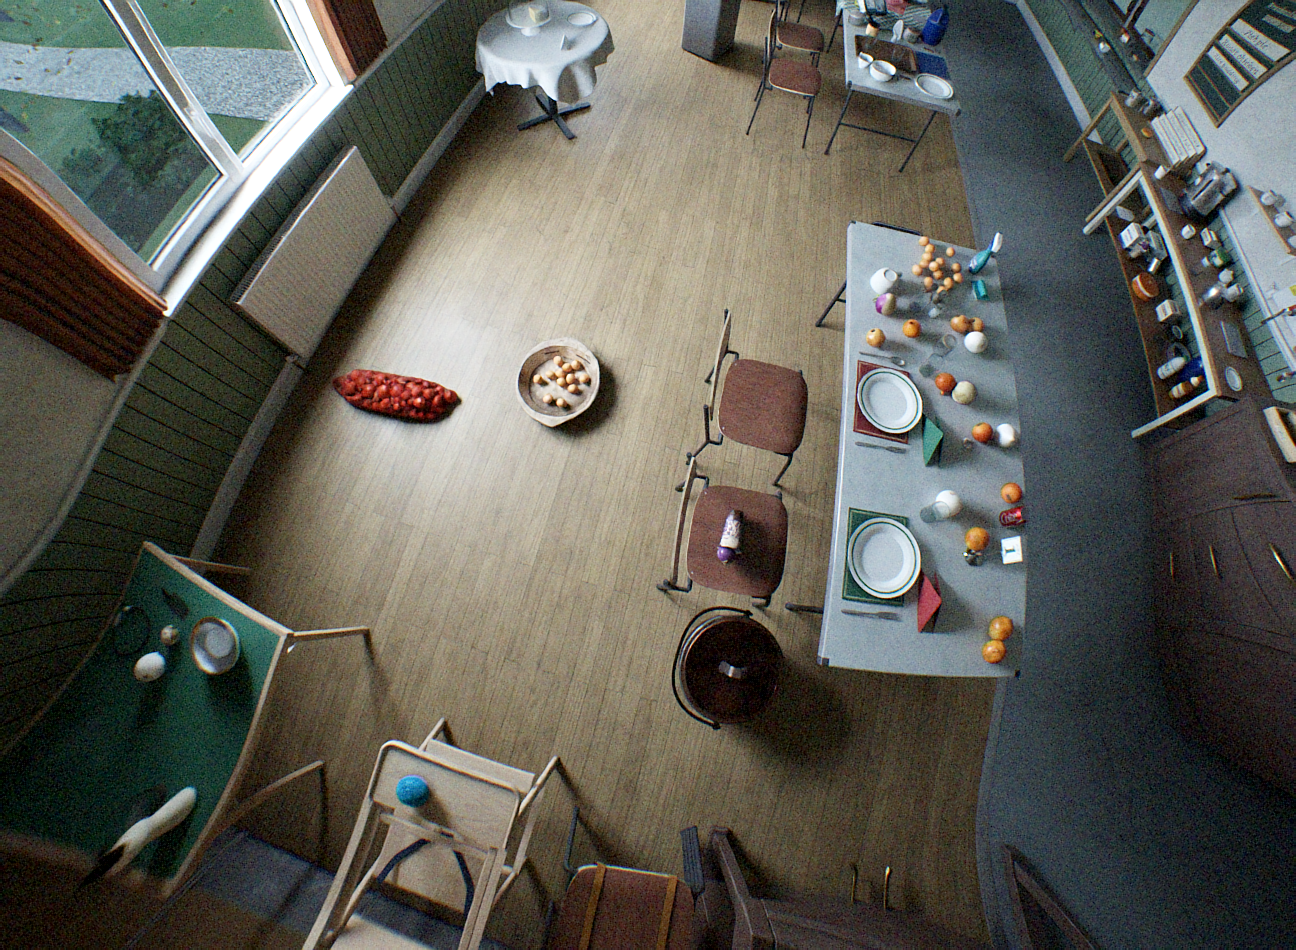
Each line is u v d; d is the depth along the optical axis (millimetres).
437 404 2369
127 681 1095
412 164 3144
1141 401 2582
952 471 1654
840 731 1718
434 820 981
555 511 2211
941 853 1365
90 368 1302
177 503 1741
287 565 1969
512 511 2199
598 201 3250
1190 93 2671
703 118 3765
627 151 3522
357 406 2361
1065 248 3250
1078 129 4120
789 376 2154
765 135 3692
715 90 3972
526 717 1731
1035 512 2235
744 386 2122
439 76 3183
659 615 1988
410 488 2222
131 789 971
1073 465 2369
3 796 972
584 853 1410
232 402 2047
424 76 3022
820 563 2122
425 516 2158
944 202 3415
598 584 2048
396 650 1831
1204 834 1416
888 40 3247
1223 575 1556
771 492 2297
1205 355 1997
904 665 1305
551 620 1956
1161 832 1406
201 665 1125
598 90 3903
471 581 2021
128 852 851
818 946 851
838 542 1521
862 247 2199
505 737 1678
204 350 1850
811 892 1283
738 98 3929
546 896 1295
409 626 1892
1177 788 1469
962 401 1750
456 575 2029
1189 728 1519
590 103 3807
